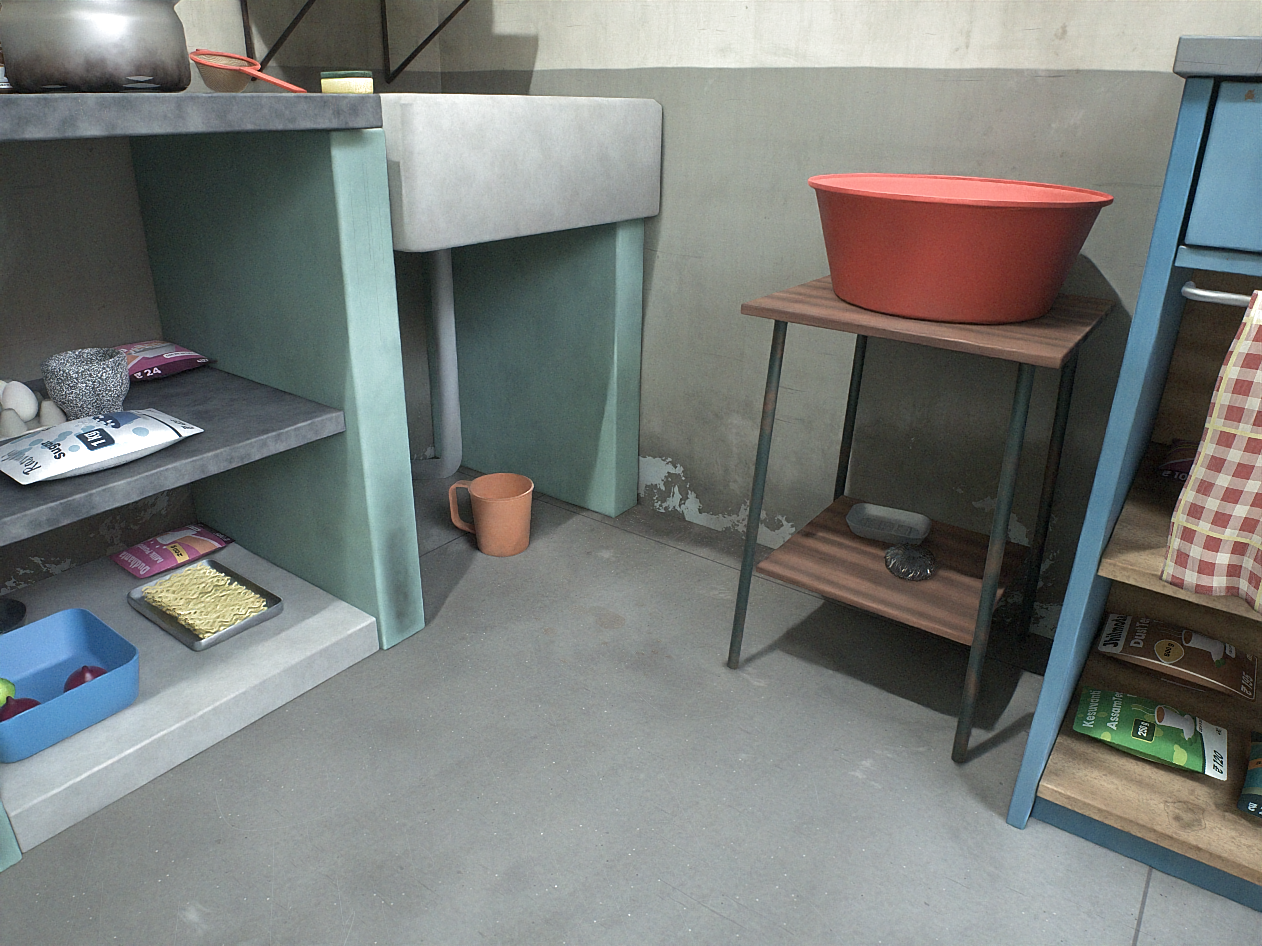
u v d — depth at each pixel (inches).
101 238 52.81
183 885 36.08
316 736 45.14
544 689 49.28
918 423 55.64
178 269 53.39
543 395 70.12
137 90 43.41
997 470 53.47
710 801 41.45
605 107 54.07
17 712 39.68
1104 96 43.97
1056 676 36.54
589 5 60.55
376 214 44.05
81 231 51.75
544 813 40.56
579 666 51.36
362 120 40.20
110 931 33.81
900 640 54.33
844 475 57.23
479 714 47.13
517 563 62.71
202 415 45.87
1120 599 50.59
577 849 38.60
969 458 54.31
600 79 61.91
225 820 39.57
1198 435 45.53
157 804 40.31
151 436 39.51
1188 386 45.13
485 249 69.03
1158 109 42.71
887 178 48.17
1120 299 46.47
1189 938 34.20
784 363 60.13
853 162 52.97
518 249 66.94
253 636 49.40
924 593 45.94
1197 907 35.61
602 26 60.46
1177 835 35.88
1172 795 38.08
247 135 44.84
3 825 35.74
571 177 53.13
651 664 51.67
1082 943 34.11
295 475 52.27
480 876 37.09
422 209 44.44
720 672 51.03
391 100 42.63
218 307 51.81
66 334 52.52
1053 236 36.94
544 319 67.54
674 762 43.93
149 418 40.68
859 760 44.19
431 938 34.17
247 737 44.90
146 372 49.50
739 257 59.69
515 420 72.98
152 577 55.21
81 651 47.06
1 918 34.05
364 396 46.33
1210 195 28.12
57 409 44.02
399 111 42.39
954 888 36.74
